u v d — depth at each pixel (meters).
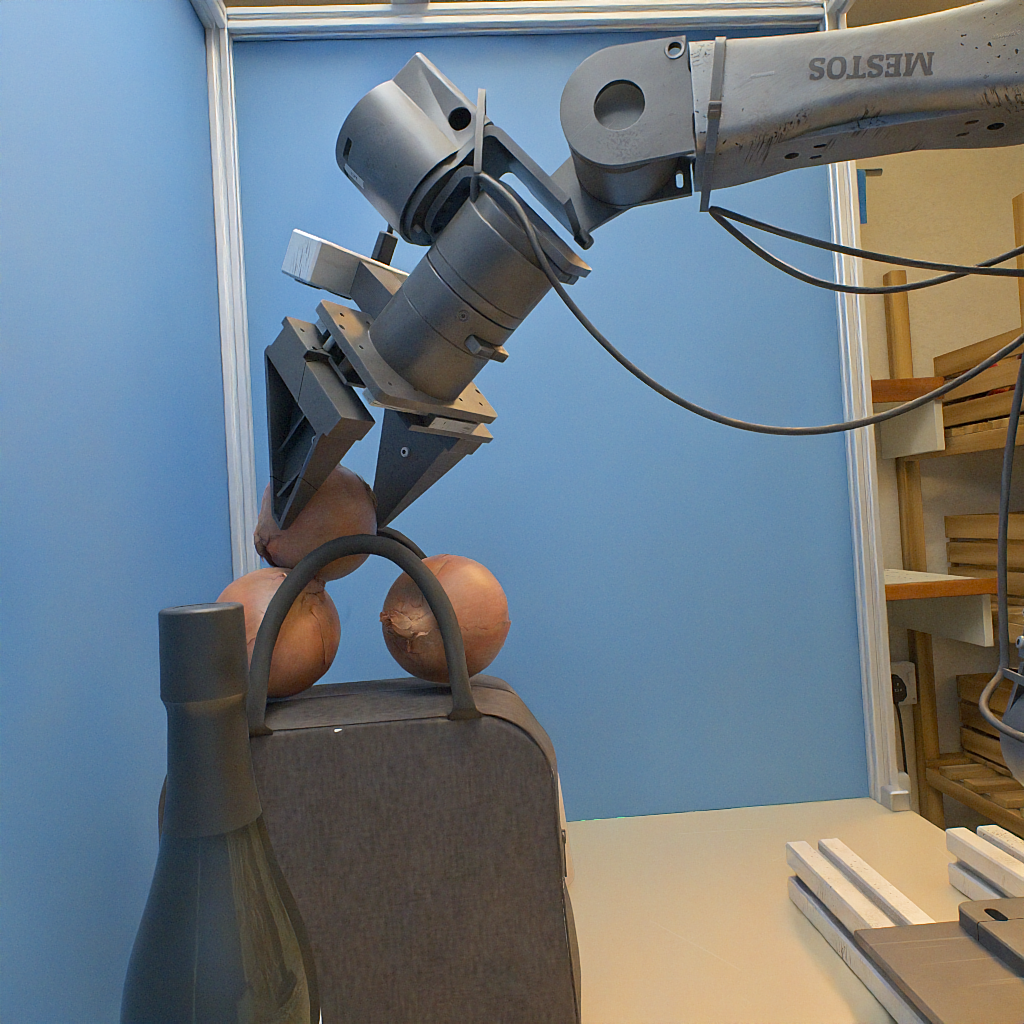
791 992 0.458
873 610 0.736
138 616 0.501
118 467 0.484
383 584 0.730
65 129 0.442
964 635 1.452
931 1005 0.367
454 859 0.404
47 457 0.402
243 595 0.427
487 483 0.738
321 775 0.399
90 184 0.469
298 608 0.430
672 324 0.752
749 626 0.749
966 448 1.459
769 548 0.752
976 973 0.389
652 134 0.369
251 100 0.734
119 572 0.477
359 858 0.400
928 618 1.562
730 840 0.672
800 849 0.555
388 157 0.394
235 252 0.710
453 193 0.399
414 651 0.432
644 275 0.751
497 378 0.741
